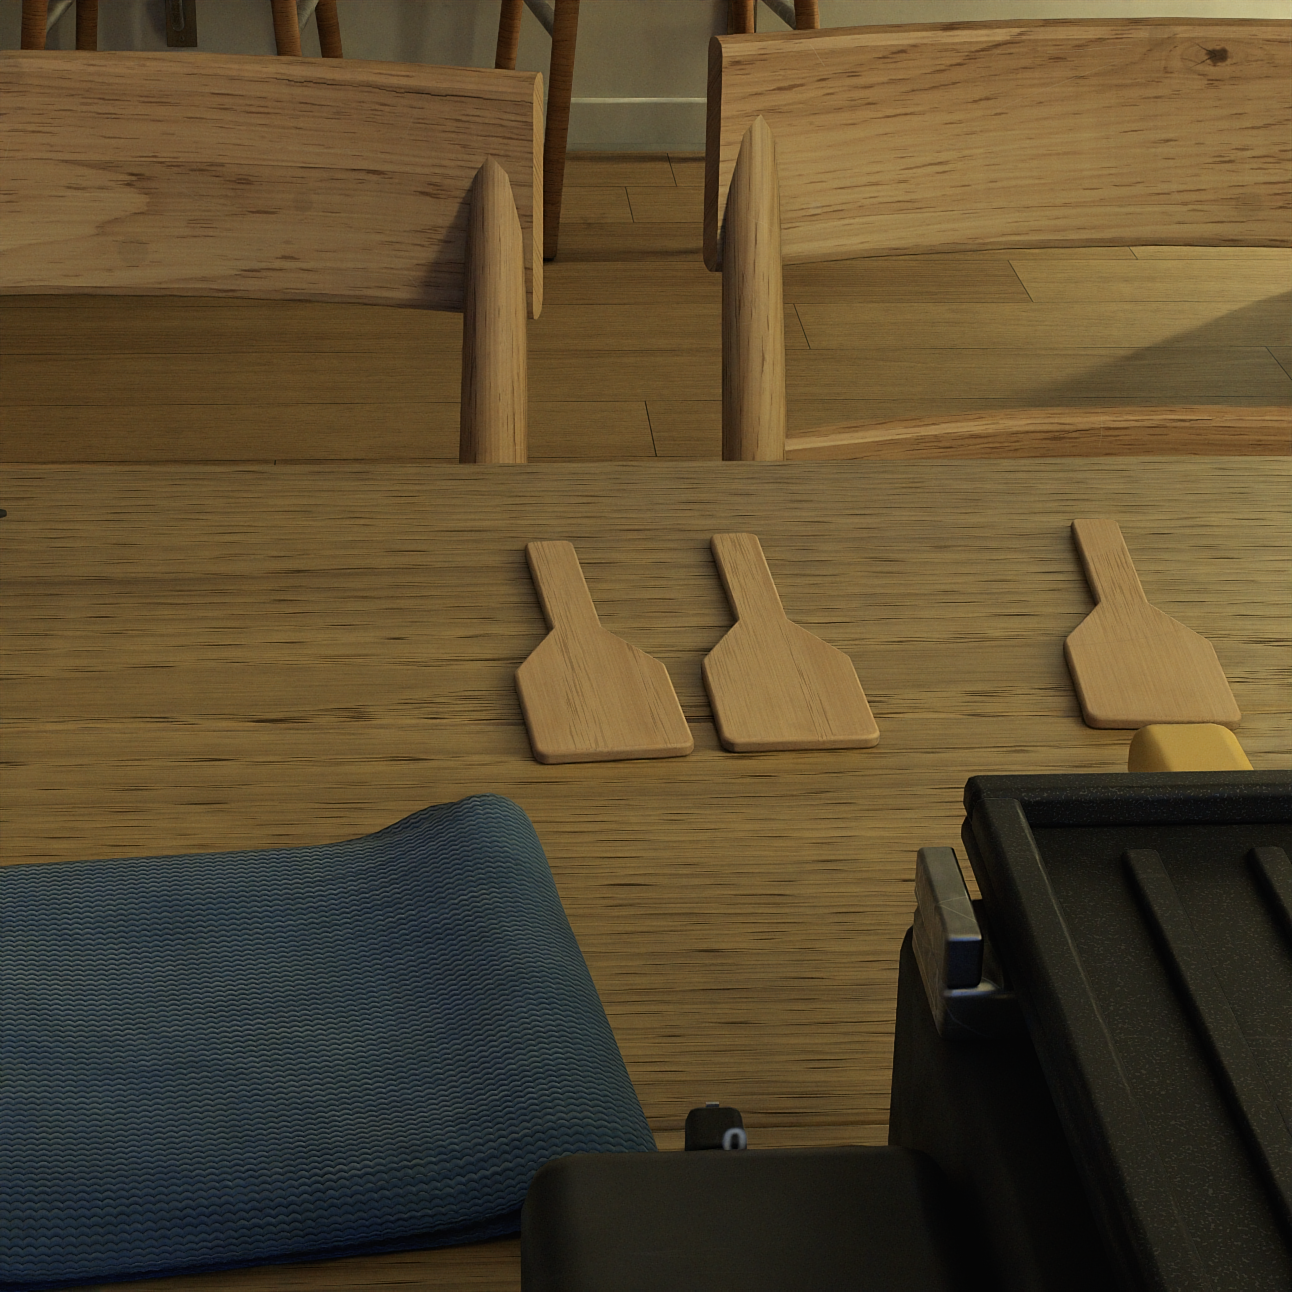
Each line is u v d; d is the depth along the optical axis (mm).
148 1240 540
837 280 3495
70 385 3120
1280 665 785
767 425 1242
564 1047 586
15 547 840
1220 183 1276
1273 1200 378
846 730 736
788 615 808
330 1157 562
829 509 878
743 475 901
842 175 1244
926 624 804
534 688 754
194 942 633
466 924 630
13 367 3167
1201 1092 402
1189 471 911
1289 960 434
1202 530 869
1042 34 1241
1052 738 743
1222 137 1267
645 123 4016
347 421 3039
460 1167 557
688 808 706
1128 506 884
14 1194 548
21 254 1189
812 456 1257
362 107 1159
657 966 640
